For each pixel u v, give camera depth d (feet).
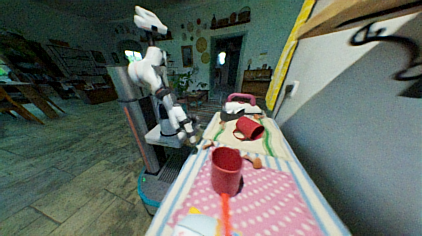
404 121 0.771
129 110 2.184
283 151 1.287
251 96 2.284
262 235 0.690
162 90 1.145
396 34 0.912
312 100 1.463
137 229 2.823
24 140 6.526
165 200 0.851
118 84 1.999
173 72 15.799
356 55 1.096
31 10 14.529
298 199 0.857
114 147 5.565
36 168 4.766
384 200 0.805
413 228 0.728
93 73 18.814
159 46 15.670
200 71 14.983
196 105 9.209
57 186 4.001
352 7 0.541
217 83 23.502
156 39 14.665
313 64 1.607
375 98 0.899
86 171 4.404
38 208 3.514
